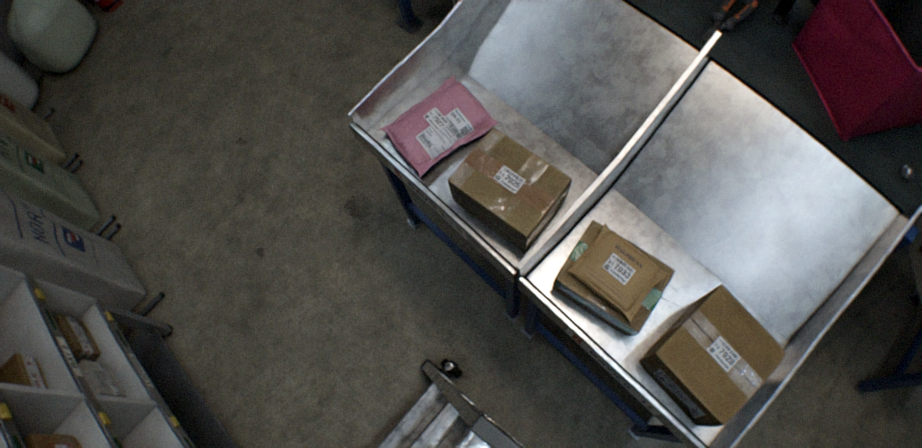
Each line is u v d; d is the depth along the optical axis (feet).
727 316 3.088
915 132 3.186
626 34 3.923
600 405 5.372
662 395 3.468
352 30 7.508
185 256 6.678
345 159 6.790
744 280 3.580
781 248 3.452
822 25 3.127
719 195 3.654
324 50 7.457
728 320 3.080
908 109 2.893
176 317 6.410
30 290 4.060
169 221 6.897
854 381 4.960
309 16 7.739
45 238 5.012
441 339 5.861
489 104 4.420
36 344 3.875
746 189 3.561
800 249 3.388
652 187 3.882
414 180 4.010
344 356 5.950
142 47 8.155
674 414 3.411
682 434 3.172
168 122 7.483
